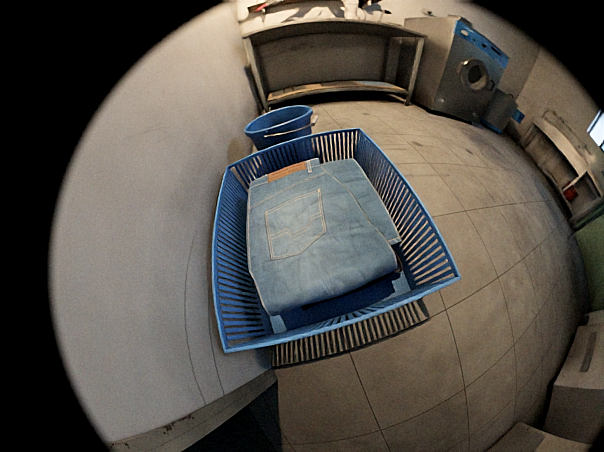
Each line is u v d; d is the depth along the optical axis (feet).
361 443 0.973
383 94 3.327
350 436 1.005
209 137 0.775
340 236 1.057
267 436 0.945
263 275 0.952
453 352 1.245
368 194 1.229
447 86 1.692
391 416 1.076
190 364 0.428
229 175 1.096
